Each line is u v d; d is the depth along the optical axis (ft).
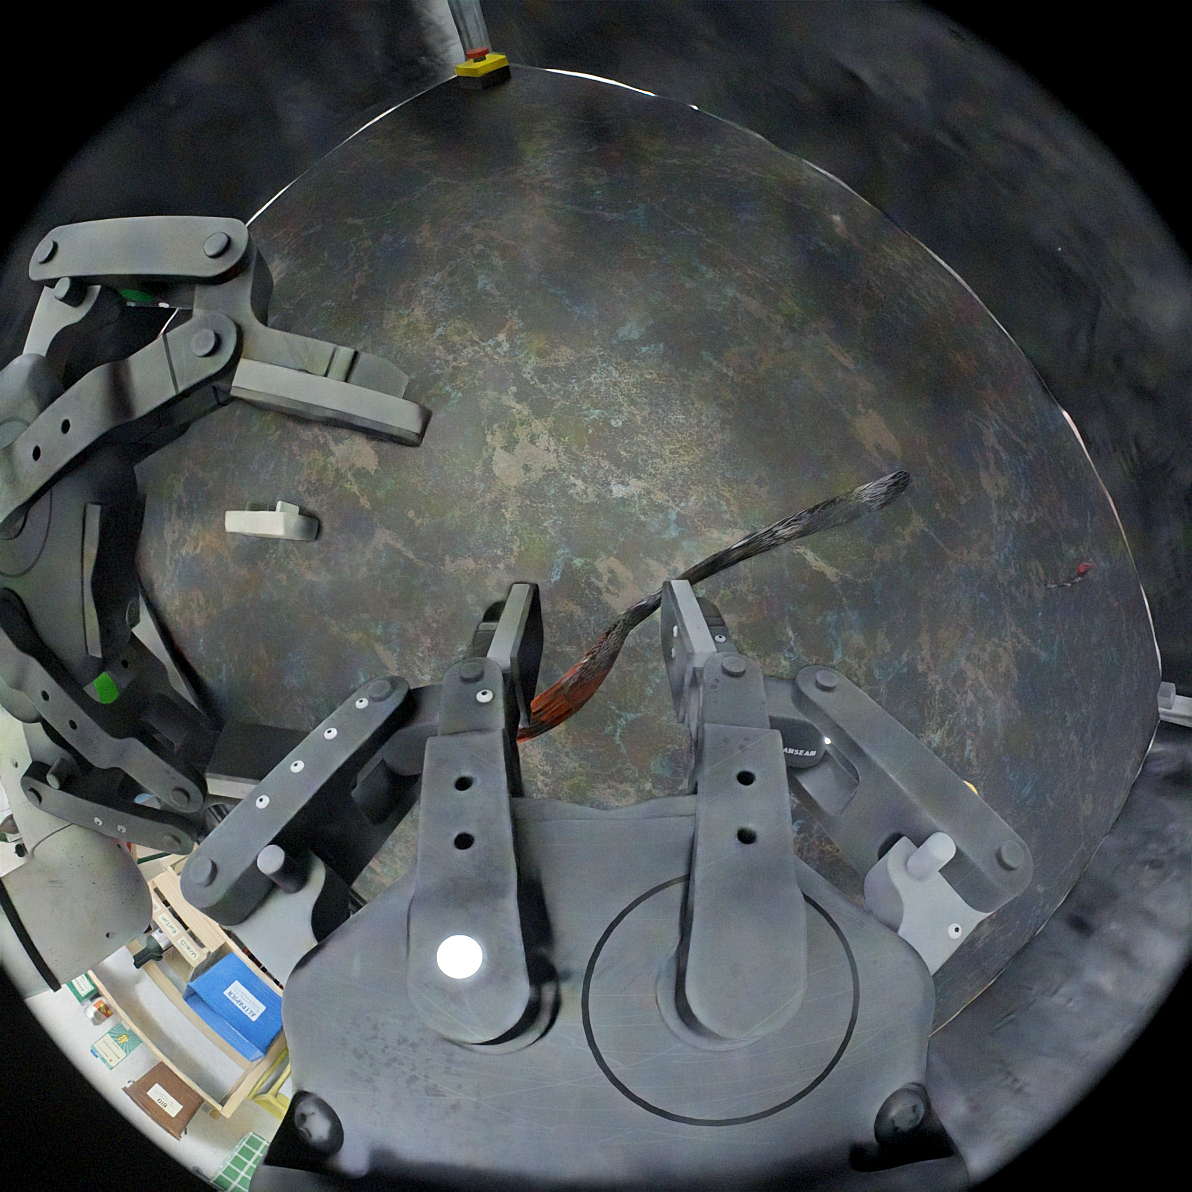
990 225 0.647
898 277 1.001
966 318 0.984
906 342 1.013
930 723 1.042
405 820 1.141
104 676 0.883
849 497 0.406
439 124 1.082
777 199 1.019
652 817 0.177
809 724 0.235
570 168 1.060
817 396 1.042
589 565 1.091
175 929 1.957
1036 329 0.821
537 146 1.063
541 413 1.089
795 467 1.053
